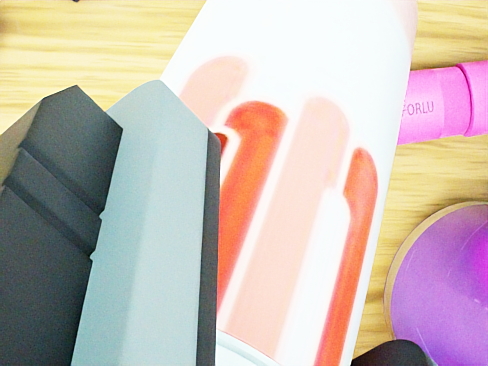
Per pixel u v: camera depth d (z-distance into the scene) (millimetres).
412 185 274
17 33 238
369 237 79
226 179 70
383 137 87
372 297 278
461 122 259
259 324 61
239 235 66
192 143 57
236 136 74
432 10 265
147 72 249
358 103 84
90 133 54
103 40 244
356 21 93
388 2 101
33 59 241
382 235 275
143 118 57
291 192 71
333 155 77
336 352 67
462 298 216
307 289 66
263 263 65
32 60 241
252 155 72
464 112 258
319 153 76
